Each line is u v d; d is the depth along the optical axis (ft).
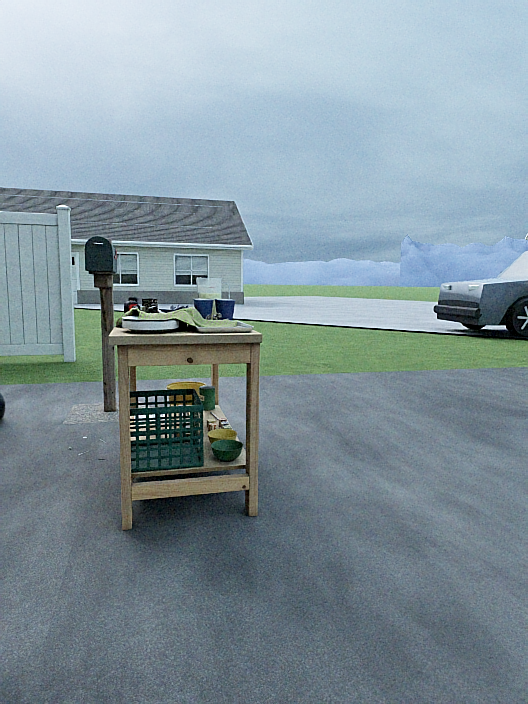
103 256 9.898
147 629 4.479
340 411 12.270
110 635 4.398
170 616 4.657
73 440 9.746
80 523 6.416
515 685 3.917
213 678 3.937
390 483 7.854
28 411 11.855
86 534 6.140
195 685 3.867
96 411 11.928
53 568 5.407
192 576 5.293
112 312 11.636
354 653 4.225
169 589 5.065
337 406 12.770
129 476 6.173
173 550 5.800
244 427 10.788
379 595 5.017
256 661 4.119
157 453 7.219
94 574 5.306
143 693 3.786
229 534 6.187
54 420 11.122
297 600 4.918
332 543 6.008
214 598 4.930
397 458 8.994
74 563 5.508
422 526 6.467
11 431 10.272
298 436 10.206
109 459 8.733
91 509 6.813
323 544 5.982
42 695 3.757
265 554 5.742
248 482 6.598
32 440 9.713
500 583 5.254
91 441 9.700
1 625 4.509
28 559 5.575
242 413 11.947
